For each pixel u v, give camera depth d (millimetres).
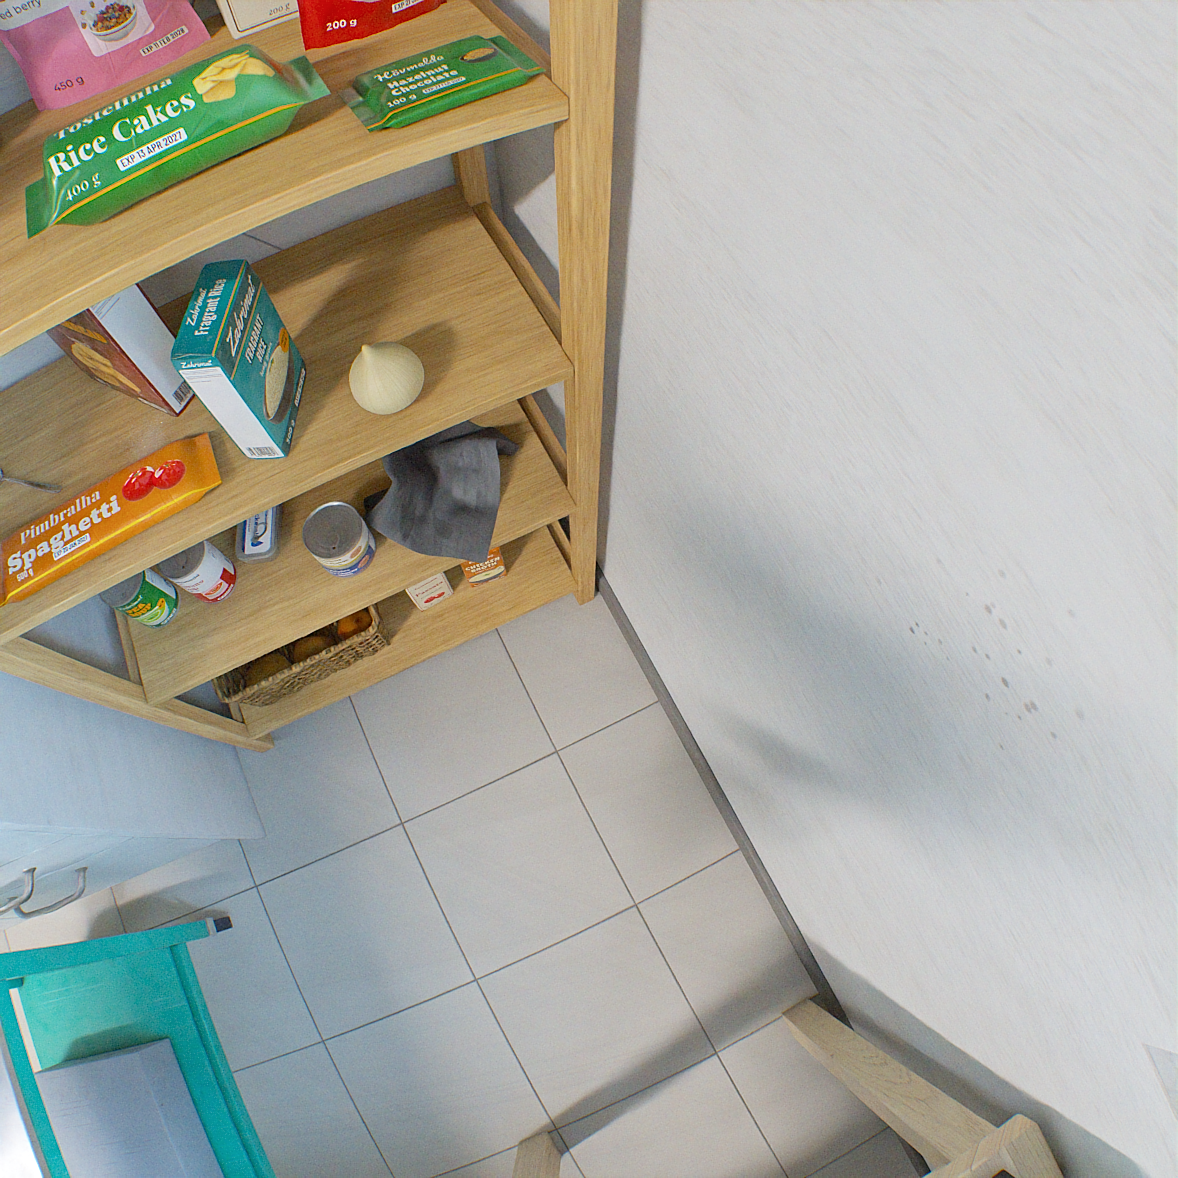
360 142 399
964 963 561
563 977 1177
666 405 699
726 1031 1136
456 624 1307
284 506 1011
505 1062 1114
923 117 253
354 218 811
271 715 1238
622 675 1394
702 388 602
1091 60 172
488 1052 1121
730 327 506
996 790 423
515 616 1316
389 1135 1052
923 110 251
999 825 433
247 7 447
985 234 257
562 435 1199
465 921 1215
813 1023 1027
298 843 1262
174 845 1004
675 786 1313
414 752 1334
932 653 440
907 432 372
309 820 1279
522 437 1053
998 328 276
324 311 735
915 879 602
